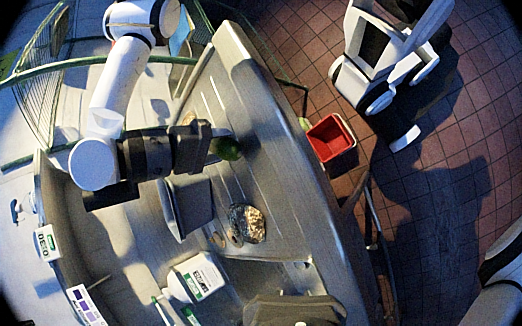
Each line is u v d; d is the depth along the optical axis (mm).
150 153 211
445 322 498
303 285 740
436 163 658
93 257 381
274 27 1115
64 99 415
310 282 704
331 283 269
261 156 334
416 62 409
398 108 629
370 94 386
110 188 186
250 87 293
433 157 667
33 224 209
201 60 379
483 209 432
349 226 450
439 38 297
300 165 264
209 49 350
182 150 263
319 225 263
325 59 957
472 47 282
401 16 165
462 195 550
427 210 728
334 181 1142
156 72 862
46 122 308
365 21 241
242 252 478
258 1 1114
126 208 538
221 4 888
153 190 644
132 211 551
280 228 345
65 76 413
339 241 246
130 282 445
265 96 276
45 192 216
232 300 658
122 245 488
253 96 293
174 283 456
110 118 201
